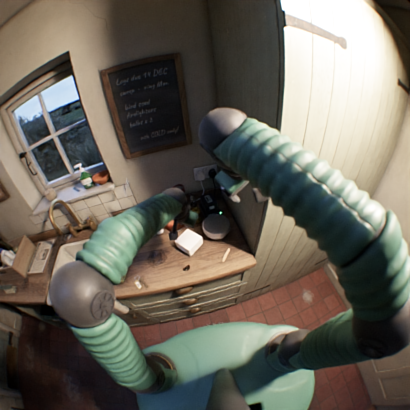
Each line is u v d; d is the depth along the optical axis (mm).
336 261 111
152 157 885
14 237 913
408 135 429
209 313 1387
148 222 287
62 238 1009
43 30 241
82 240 995
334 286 1330
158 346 418
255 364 351
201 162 981
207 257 828
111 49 464
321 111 362
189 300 957
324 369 792
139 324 1207
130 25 408
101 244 203
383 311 71
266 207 585
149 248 899
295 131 395
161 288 727
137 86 614
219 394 126
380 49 183
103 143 754
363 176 627
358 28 154
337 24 168
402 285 62
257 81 392
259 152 151
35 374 685
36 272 772
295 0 141
